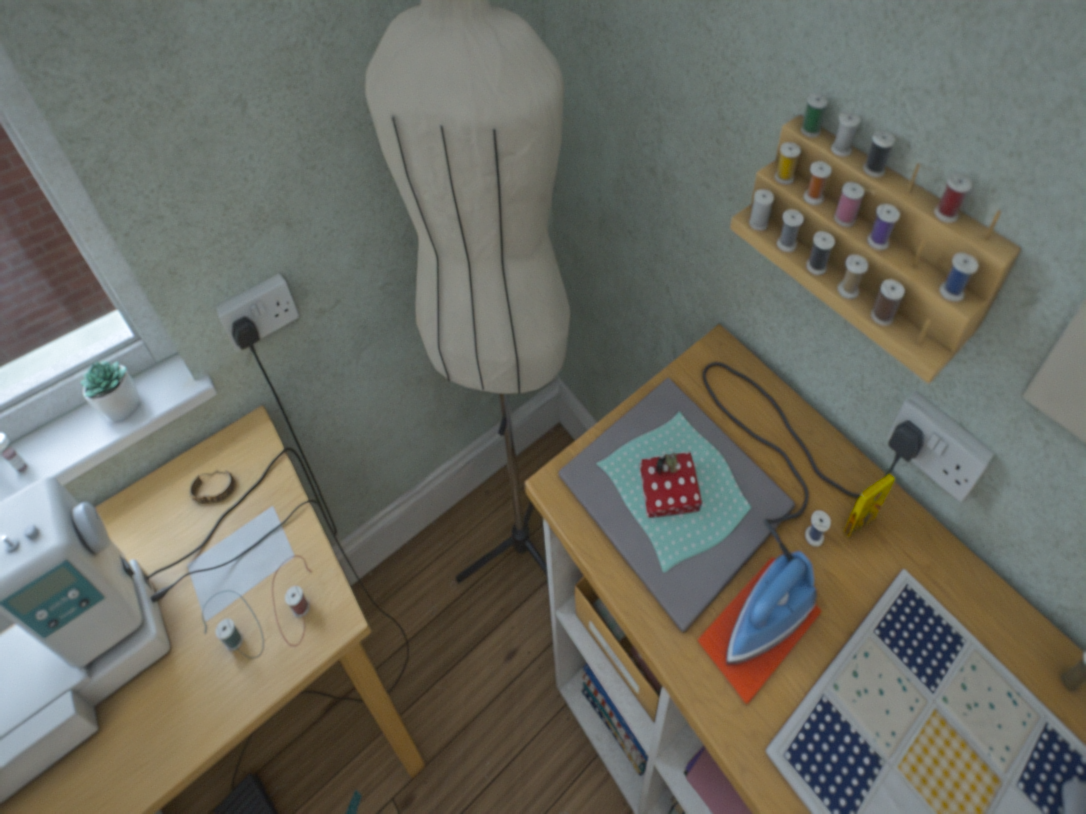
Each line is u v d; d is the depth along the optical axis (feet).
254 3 3.553
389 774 5.585
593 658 4.587
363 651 4.060
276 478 4.387
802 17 3.141
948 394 3.303
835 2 2.975
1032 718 2.944
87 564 3.134
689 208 4.390
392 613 6.423
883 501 3.470
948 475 3.362
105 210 3.552
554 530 3.616
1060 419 2.834
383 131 3.452
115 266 4.018
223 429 4.631
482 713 5.873
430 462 6.601
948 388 3.289
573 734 5.768
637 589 3.343
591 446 3.821
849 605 3.289
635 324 5.580
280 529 4.159
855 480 3.725
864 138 3.124
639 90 4.333
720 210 4.148
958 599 3.305
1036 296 2.758
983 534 3.467
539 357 4.327
